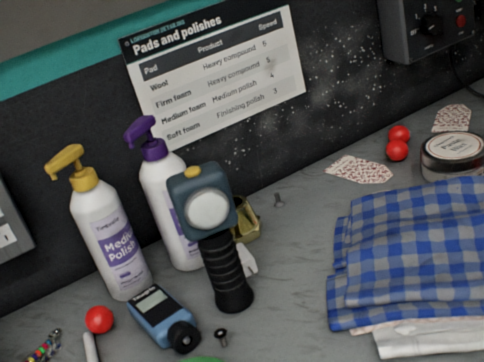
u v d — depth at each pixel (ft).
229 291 2.095
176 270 2.477
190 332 1.990
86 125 2.352
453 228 2.063
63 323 2.329
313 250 2.366
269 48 2.636
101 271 2.302
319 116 2.937
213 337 2.058
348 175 2.820
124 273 2.281
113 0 2.219
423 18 2.754
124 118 2.424
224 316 2.144
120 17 2.259
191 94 2.528
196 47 2.457
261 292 2.215
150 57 2.372
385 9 2.802
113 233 2.192
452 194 2.277
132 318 2.259
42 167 2.323
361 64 2.949
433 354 1.740
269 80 2.700
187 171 1.900
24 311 2.466
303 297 2.132
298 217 2.610
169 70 2.436
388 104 3.145
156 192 2.232
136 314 2.145
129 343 2.132
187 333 1.983
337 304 2.030
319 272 2.236
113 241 2.203
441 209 2.243
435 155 2.512
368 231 2.261
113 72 2.329
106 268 2.267
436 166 2.486
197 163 2.683
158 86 2.438
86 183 2.114
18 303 2.489
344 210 2.569
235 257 2.064
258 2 2.522
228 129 2.699
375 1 2.845
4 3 2.022
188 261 2.411
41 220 2.404
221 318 2.138
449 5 2.844
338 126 3.024
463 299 1.809
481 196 2.243
